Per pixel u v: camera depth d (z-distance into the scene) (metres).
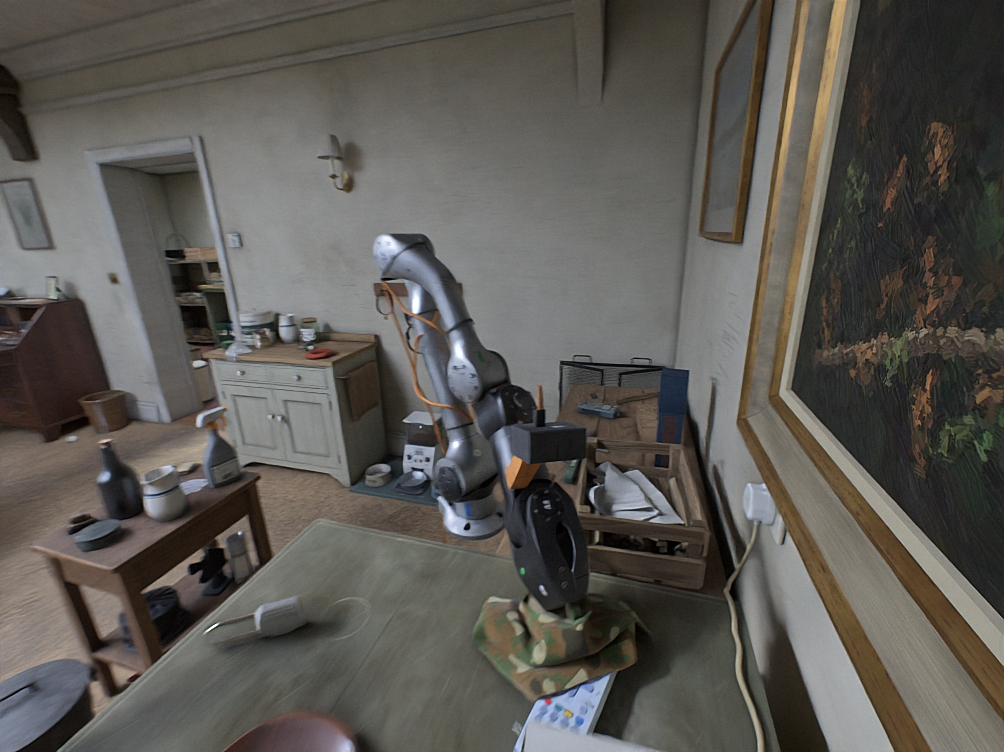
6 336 3.281
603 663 0.454
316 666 0.489
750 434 0.592
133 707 0.452
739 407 0.644
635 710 0.433
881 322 0.352
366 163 2.454
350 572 0.625
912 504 0.300
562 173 2.158
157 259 3.464
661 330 2.233
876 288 0.363
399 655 0.498
